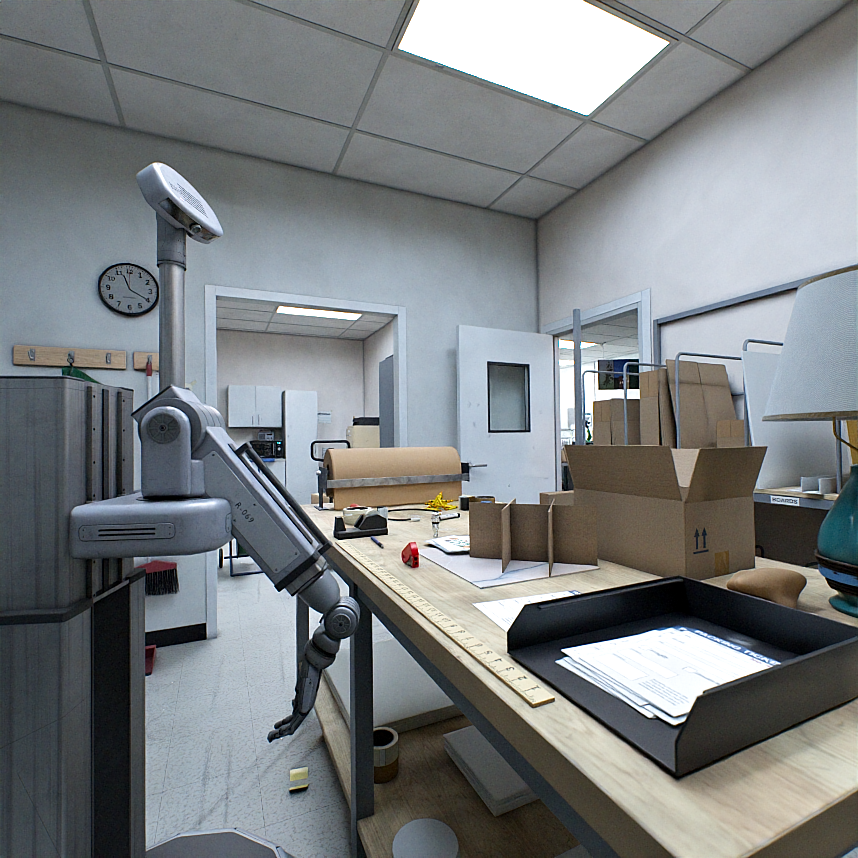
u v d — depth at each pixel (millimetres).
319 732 1913
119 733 915
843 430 1950
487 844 1121
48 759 755
